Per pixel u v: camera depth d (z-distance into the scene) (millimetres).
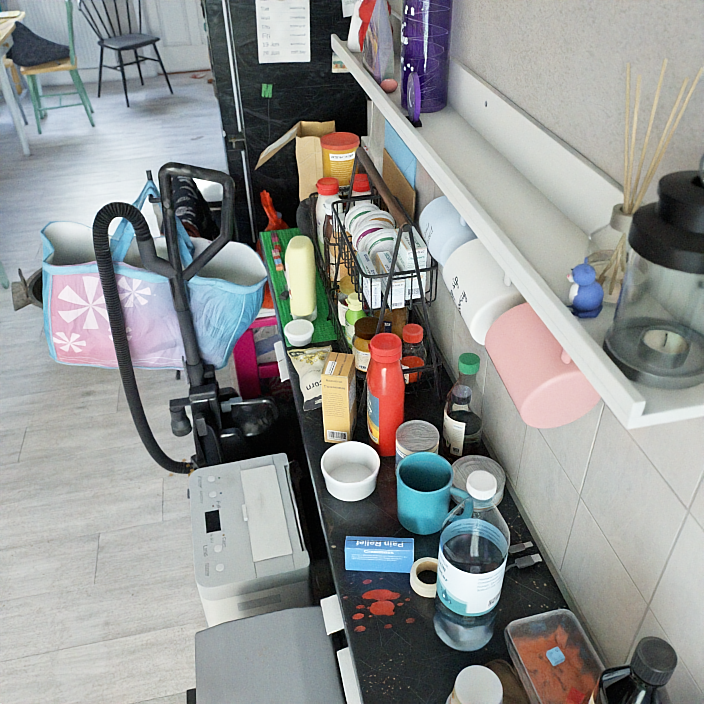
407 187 1382
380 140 1593
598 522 805
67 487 2315
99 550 2105
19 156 4794
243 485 1564
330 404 1112
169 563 2060
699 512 612
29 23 5765
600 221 697
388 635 883
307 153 1778
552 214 770
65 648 1853
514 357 727
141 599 1965
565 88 747
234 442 1763
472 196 779
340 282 1349
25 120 5302
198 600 1957
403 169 1406
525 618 896
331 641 1203
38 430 2545
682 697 684
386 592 932
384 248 1178
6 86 4498
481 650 863
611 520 773
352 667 899
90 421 2576
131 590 1989
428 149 897
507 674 837
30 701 1740
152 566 2053
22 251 3670
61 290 1533
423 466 1023
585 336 559
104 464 2396
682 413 511
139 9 5630
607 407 745
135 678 1780
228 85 1986
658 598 700
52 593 1989
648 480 686
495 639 874
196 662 1182
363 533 1012
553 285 651
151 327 1651
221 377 2763
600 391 539
